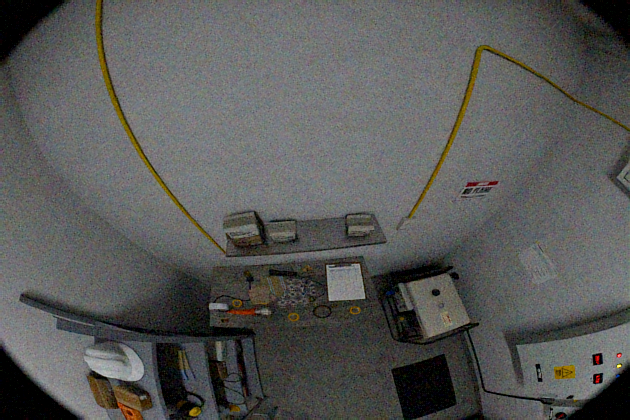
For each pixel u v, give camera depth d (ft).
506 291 3.125
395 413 2.125
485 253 4.027
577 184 1.636
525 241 2.849
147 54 0.708
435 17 0.692
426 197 2.762
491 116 1.599
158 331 2.240
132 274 2.524
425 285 4.424
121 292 2.066
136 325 1.971
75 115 0.829
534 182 2.570
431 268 6.543
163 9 0.376
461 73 1.182
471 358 3.302
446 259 5.684
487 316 3.474
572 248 1.720
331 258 4.239
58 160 1.095
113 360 0.693
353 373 3.669
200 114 1.333
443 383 2.862
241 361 3.646
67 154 1.109
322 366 3.908
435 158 2.113
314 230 2.688
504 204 3.425
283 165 1.963
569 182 1.795
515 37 0.643
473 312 4.050
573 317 1.156
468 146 1.982
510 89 1.254
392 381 3.291
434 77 1.248
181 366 1.700
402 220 3.135
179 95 1.131
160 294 3.084
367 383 3.320
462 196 2.864
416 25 0.799
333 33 0.900
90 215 1.875
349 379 3.489
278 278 3.817
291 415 2.229
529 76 1.040
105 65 0.589
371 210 2.846
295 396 2.929
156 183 1.847
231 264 3.975
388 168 2.178
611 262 0.852
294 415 2.237
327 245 2.495
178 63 0.885
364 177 2.258
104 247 2.055
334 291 3.621
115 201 1.917
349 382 3.393
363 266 4.090
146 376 0.809
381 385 3.207
